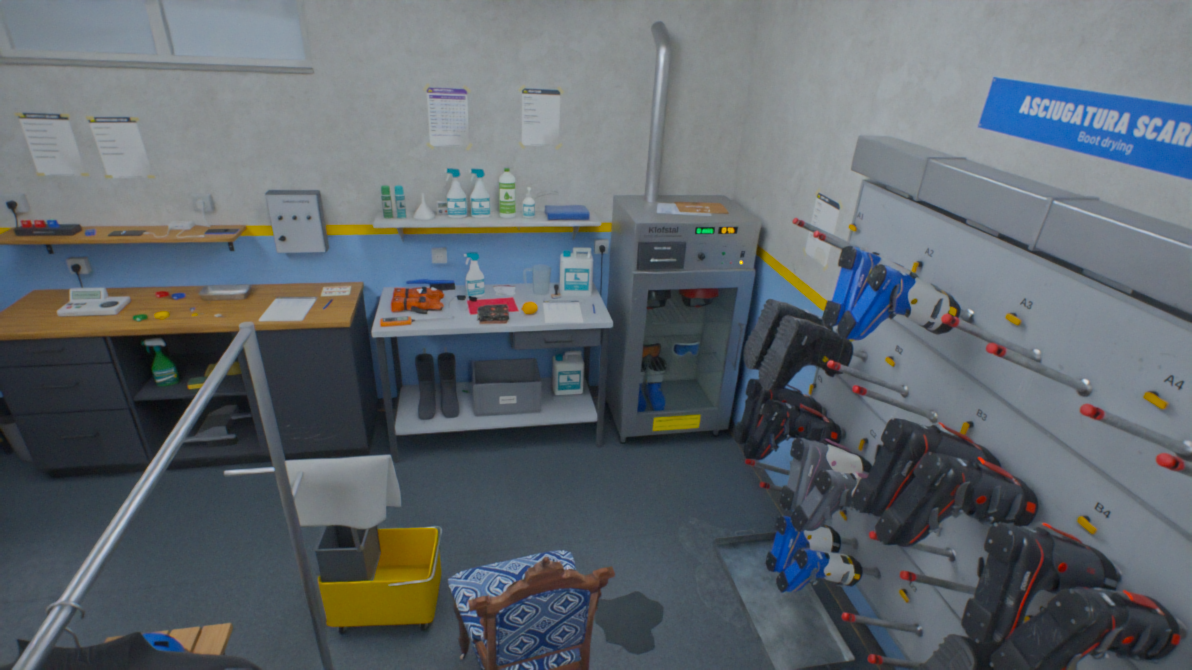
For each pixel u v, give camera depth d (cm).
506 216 359.4
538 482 365.3
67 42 306.3
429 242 373.5
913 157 211.9
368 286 379.1
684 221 336.6
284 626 273.9
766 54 343.1
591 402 404.2
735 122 374.3
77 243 317.0
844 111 275.1
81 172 322.6
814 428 263.5
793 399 278.1
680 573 310.8
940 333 197.8
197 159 329.9
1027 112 185.0
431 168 354.1
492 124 349.2
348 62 322.1
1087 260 153.7
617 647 272.9
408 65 327.9
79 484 345.1
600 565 312.8
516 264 390.2
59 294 340.6
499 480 365.1
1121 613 130.0
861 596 280.2
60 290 345.1
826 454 238.7
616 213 372.0
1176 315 142.4
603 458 387.9
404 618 267.1
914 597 234.3
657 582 305.2
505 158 359.1
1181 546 143.5
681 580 307.0
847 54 271.0
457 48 328.4
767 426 263.2
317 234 350.5
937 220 213.5
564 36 335.3
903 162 216.8
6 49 300.7
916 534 175.1
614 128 362.7
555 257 392.9
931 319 193.4
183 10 308.9
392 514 336.7
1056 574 147.2
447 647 268.8
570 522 338.0
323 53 318.2
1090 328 162.2
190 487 347.3
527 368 407.9
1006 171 193.8
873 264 201.2
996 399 192.8
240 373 358.2
